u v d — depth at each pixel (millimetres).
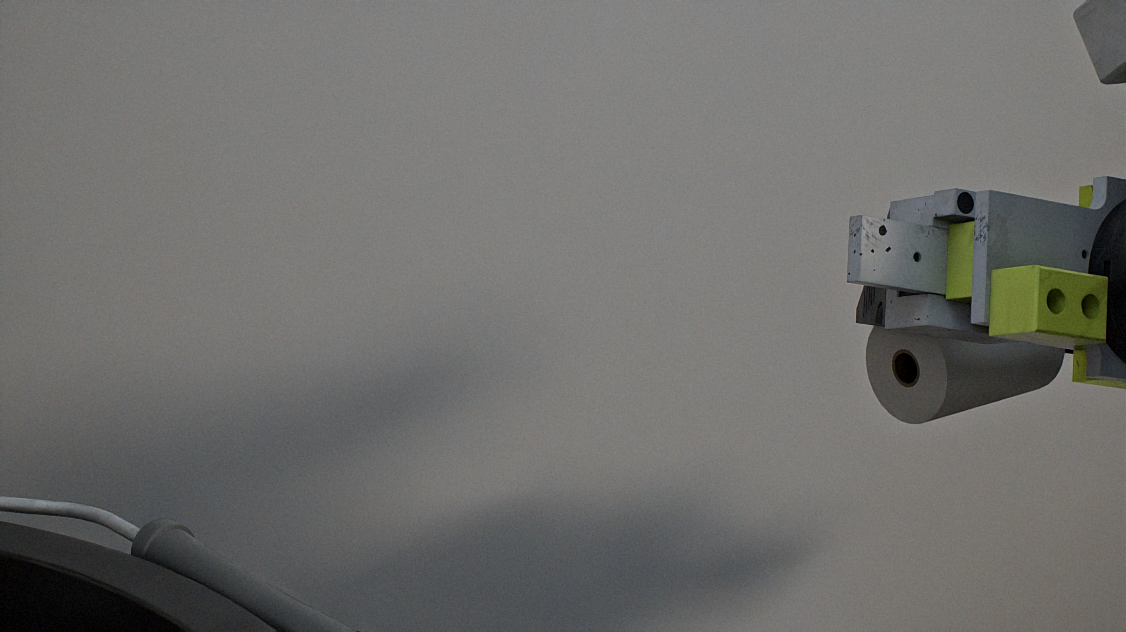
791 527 1124
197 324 1114
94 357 1121
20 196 1103
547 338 1107
